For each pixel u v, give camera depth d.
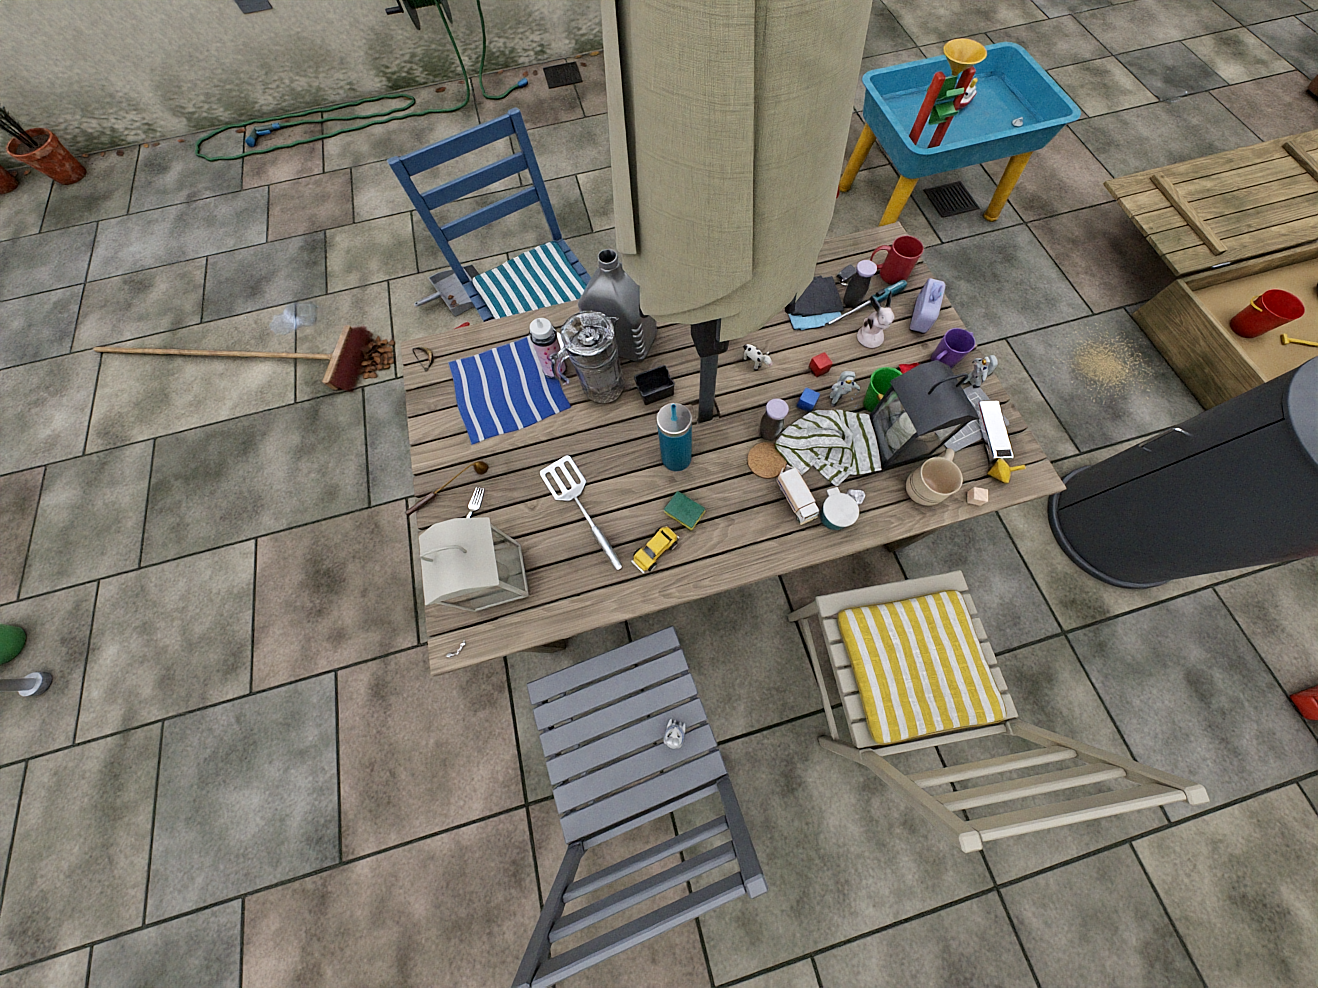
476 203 2.541
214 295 2.359
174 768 1.615
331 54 2.668
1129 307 2.190
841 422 1.139
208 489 1.983
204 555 1.881
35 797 1.596
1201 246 1.995
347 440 2.049
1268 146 2.175
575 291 1.685
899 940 1.404
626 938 0.733
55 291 2.396
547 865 1.491
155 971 1.423
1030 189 2.472
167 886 1.497
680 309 0.665
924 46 2.925
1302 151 2.131
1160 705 1.606
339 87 2.808
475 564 0.863
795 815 1.521
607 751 1.199
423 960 1.416
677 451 1.049
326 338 2.247
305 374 2.177
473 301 1.726
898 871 1.462
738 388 1.239
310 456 2.026
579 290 1.689
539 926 0.849
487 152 2.682
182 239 2.503
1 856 1.538
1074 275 2.264
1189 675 1.636
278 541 1.894
